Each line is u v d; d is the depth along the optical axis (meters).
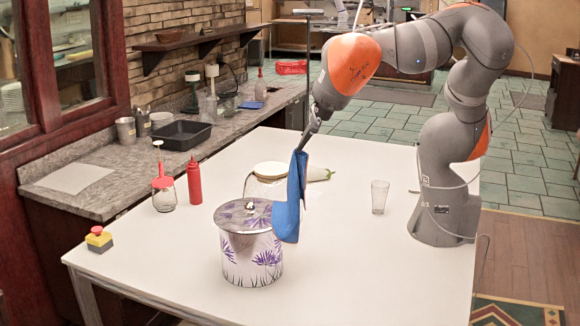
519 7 8.709
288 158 2.272
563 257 2.895
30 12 1.857
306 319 1.184
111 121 2.534
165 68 2.971
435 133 1.413
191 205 1.802
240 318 1.187
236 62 3.866
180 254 1.474
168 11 2.890
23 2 1.855
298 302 1.252
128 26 2.560
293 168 1.230
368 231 1.613
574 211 3.526
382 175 2.073
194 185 1.766
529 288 2.609
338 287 1.314
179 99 3.087
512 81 8.721
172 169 2.149
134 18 2.596
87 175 2.077
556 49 8.676
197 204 1.799
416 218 1.563
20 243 2.000
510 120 6.077
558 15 8.403
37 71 1.969
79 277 1.432
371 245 1.526
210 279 1.350
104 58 2.458
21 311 2.018
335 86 1.093
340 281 1.341
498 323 2.332
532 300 2.495
